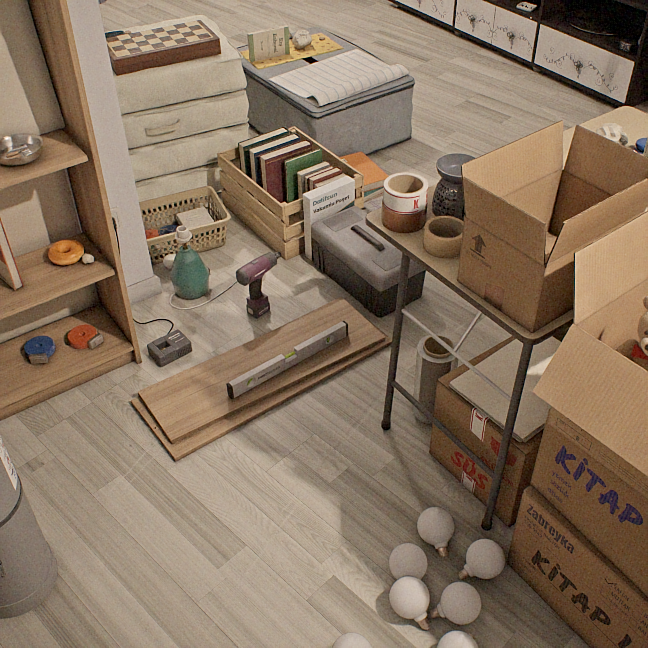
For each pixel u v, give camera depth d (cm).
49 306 255.4
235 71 301.0
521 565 193.5
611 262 144.2
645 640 163.9
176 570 199.6
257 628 187.7
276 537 206.2
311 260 294.7
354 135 337.6
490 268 156.9
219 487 218.5
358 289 272.4
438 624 187.6
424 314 270.9
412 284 269.5
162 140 304.6
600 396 139.5
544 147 163.6
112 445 230.4
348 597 193.2
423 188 177.4
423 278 271.4
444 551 198.8
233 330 266.7
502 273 154.6
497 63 421.1
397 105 343.4
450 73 413.0
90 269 231.3
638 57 355.7
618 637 171.5
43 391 241.8
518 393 175.8
